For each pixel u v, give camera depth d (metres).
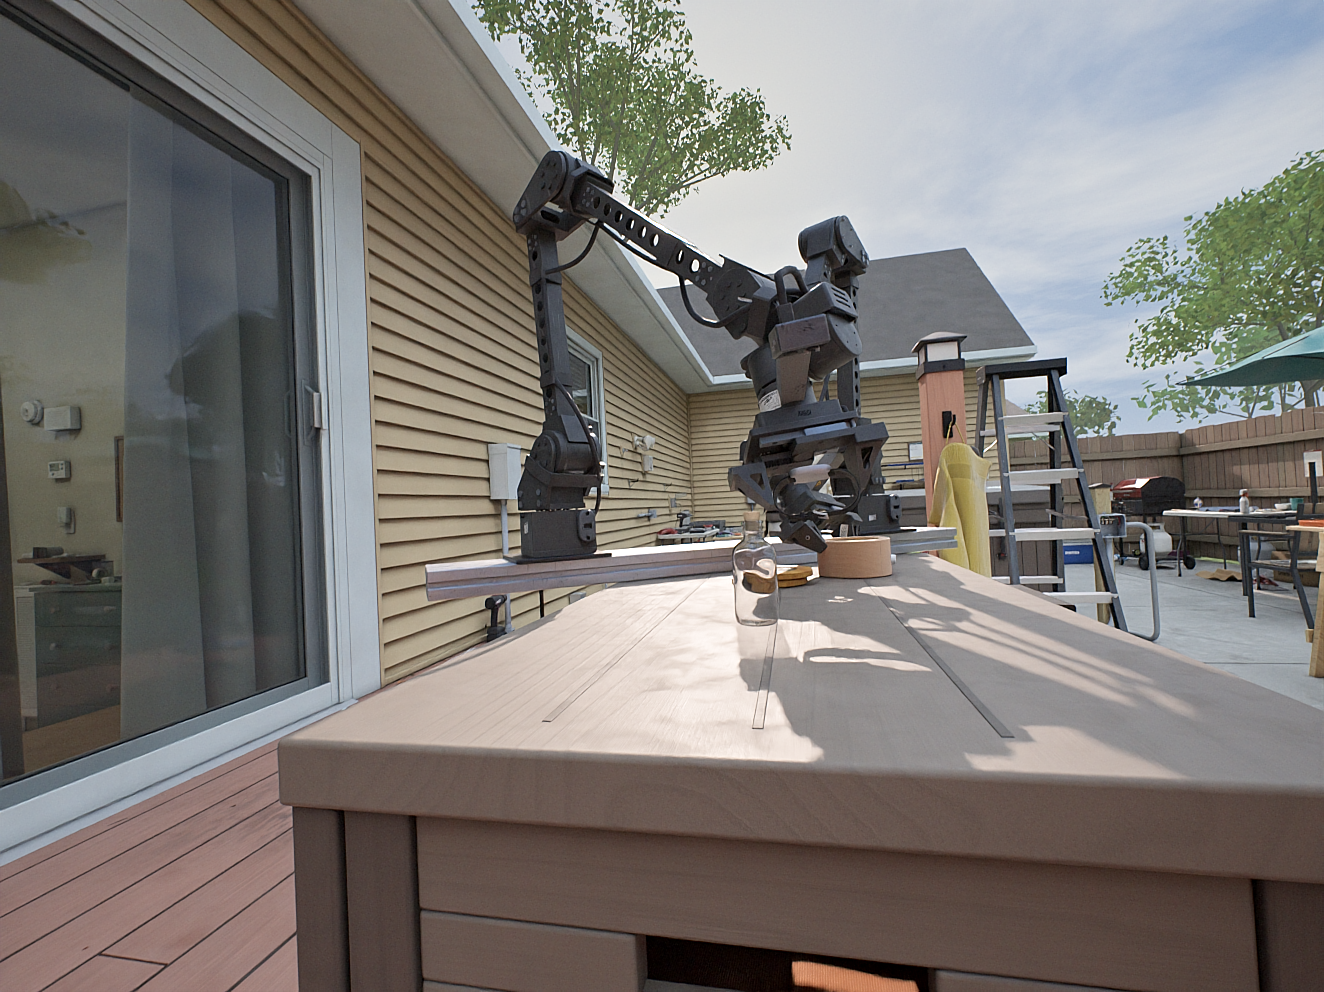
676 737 0.277
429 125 2.786
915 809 0.233
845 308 0.567
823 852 0.253
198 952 0.920
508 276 3.642
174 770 1.562
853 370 1.104
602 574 0.864
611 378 5.657
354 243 2.314
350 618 2.188
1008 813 0.226
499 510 3.360
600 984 0.274
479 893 0.289
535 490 0.861
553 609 4.032
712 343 10.064
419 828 0.296
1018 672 0.350
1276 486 6.653
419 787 0.282
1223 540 7.468
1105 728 0.263
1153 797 0.215
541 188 0.838
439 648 2.753
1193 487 8.033
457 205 3.095
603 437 5.271
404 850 0.294
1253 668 3.297
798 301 0.572
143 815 1.376
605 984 0.274
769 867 0.258
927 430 1.516
